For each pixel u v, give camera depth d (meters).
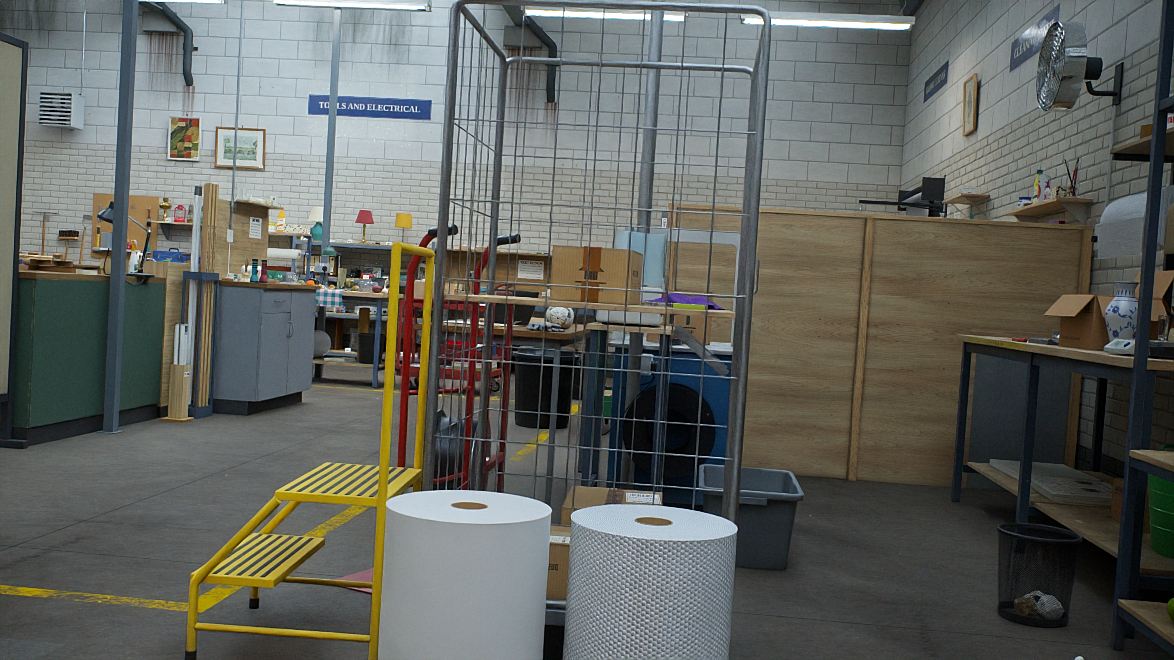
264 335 7.494
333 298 9.800
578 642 2.265
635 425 4.753
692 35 12.677
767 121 12.622
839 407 6.339
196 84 13.300
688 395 4.726
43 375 5.780
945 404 6.278
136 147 13.404
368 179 13.119
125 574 3.477
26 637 2.844
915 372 6.289
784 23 9.976
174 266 7.133
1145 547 3.827
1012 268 6.217
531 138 12.905
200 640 2.905
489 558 2.231
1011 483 5.120
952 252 6.248
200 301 7.103
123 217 6.297
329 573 3.639
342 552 3.927
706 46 12.666
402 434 3.387
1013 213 7.145
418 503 2.387
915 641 3.297
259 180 13.257
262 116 13.230
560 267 2.987
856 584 3.935
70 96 13.090
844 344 6.325
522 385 7.782
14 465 5.169
